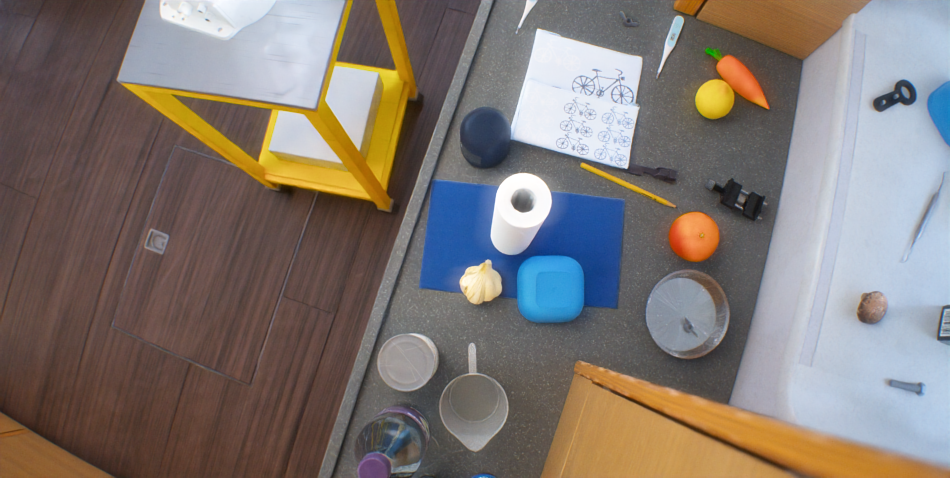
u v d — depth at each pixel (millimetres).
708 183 924
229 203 1889
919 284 733
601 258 922
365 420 894
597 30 982
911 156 760
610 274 918
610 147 936
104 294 1851
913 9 761
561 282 872
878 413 701
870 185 755
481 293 873
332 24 967
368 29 1970
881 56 784
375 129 1689
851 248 742
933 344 720
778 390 733
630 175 944
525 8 985
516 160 950
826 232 746
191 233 1877
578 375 862
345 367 1809
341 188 1681
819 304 732
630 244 928
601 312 914
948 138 753
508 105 964
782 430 267
